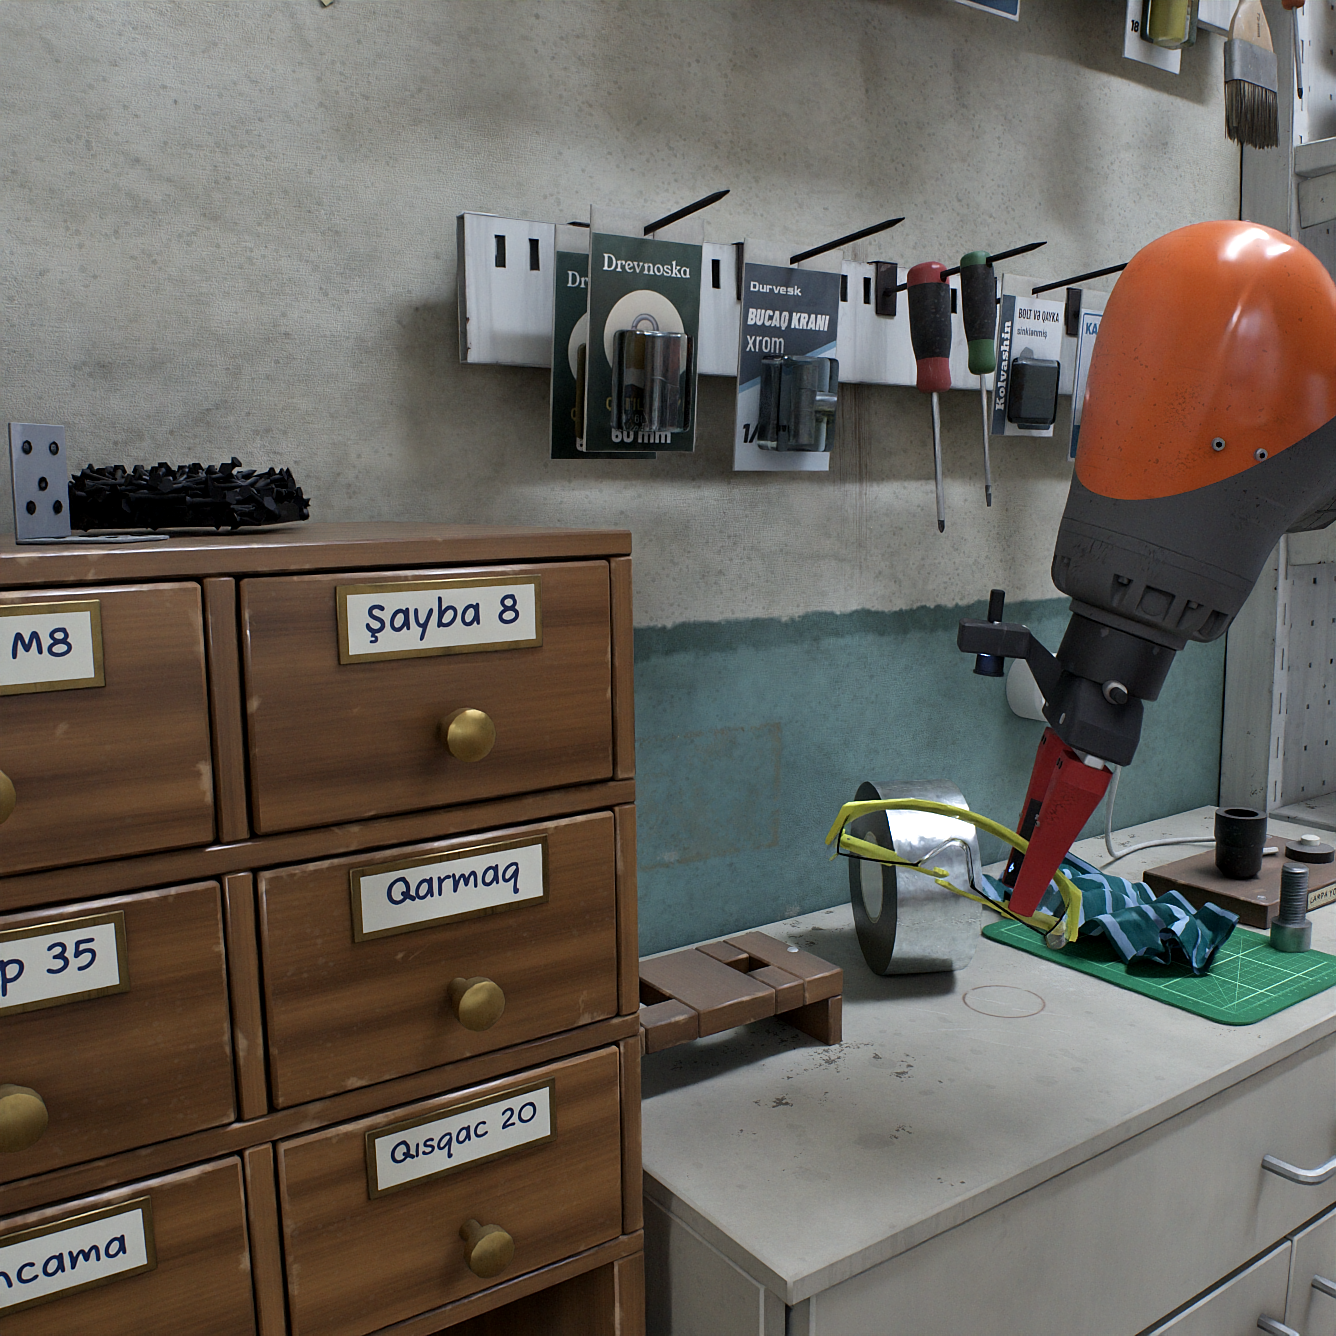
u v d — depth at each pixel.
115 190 0.712
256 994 0.498
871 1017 0.857
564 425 0.826
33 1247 0.454
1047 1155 0.673
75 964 0.454
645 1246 0.675
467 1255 0.540
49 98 0.686
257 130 0.754
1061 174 1.171
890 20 1.032
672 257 0.797
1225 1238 0.801
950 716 1.156
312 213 0.779
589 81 0.879
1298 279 0.573
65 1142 0.459
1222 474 0.591
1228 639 1.400
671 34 0.913
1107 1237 0.721
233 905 0.490
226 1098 0.493
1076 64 1.169
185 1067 0.483
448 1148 0.551
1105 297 1.096
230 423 0.764
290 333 0.779
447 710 0.532
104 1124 0.467
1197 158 1.291
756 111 0.964
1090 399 0.640
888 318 1.010
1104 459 0.624
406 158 0.810
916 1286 0.627
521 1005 0.568
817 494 1.038
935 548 1.123
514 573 0.544
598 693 0.574
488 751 0.518
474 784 0.543
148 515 0.569
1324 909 1.053
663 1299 0.665
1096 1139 0.696
